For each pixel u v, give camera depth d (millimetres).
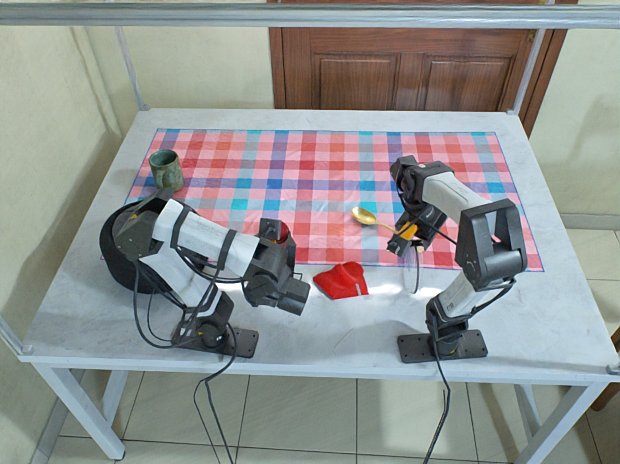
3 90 1426
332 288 1283
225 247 904
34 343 1205
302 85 1964
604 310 2088
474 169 1625
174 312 1260
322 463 1685
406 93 1961
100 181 2021
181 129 1802
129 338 1210
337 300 1278
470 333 1194
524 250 854
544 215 1477
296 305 980
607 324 2041
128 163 1674
